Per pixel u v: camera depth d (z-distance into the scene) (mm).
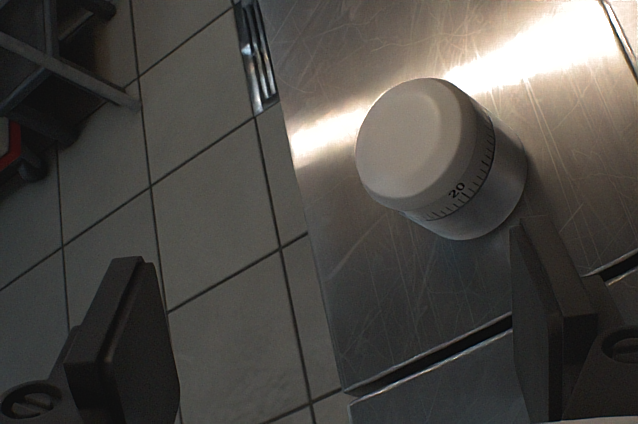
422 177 417
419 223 452
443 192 418
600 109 440
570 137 446
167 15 2245
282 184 1841
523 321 165
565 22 466
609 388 123
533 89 467
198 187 1988
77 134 2328
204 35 2131
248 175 1906
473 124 418
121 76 2285
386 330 479
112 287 164
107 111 2276
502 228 455
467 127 416
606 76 443
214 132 2009
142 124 2176
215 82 2056
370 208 509
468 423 434
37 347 2177
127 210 2113
